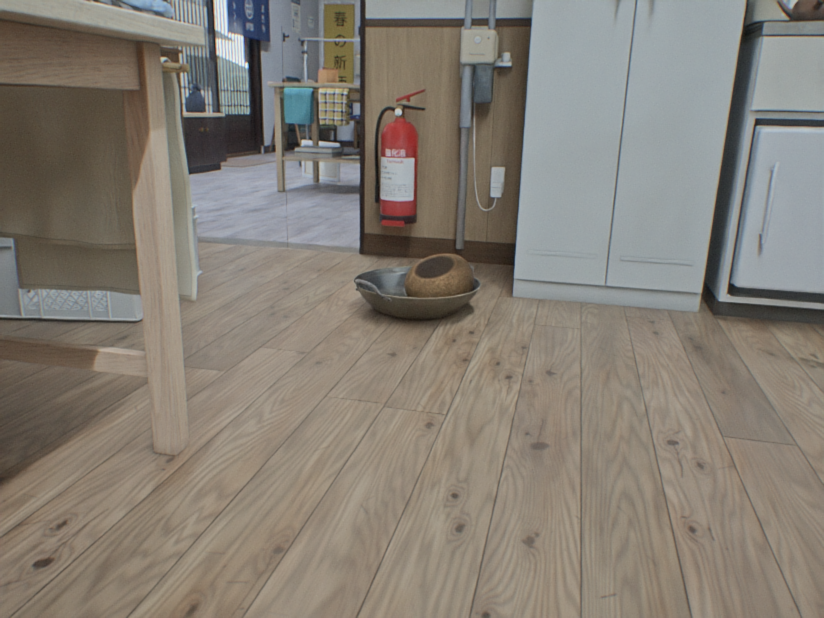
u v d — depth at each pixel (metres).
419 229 2.842
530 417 1.415
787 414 1.464
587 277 2.237
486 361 1.721
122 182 1.234
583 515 1.077
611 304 2.256
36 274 1.383
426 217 2.822
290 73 9.114
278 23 8.633
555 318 2.093
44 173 1.259
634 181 2.125
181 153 1.248
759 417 1.445
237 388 1.519
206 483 1.139
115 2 0.980
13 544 0.974
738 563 0.974
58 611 0.849
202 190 4.860
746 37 2.152
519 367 1.687
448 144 2.722
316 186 5.285
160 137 1.092
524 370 1.669
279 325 1.957
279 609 0.861
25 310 1.937
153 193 1.094
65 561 0.940
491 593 0.899
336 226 3.574
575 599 0.892
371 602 0.877
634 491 1.150
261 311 2.085
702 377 1.656
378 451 1.259
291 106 4.615
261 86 8.294
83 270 1.358
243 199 4.469
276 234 3.311
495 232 2.773
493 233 2.776
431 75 2.667
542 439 1.322
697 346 1.875
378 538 1.006
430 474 1.185
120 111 1.194
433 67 2.657
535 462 1.235
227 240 3.125
